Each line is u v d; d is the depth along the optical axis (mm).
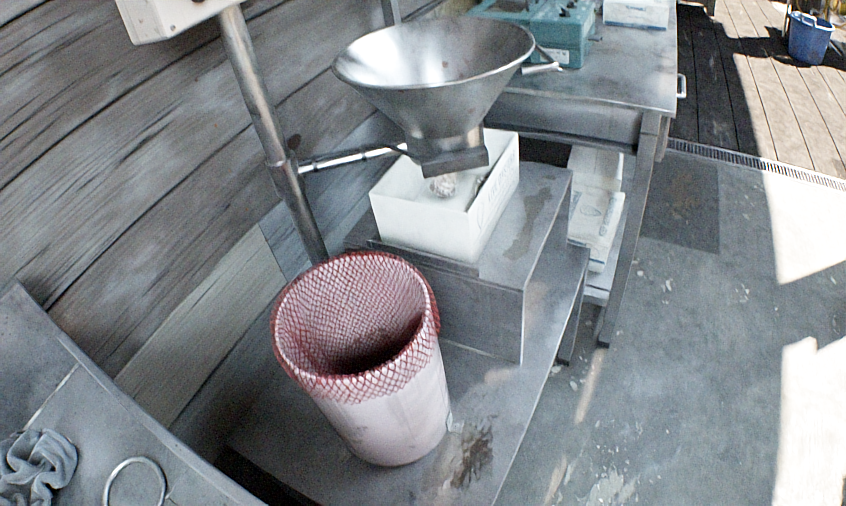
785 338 1277
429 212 750
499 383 874
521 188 930
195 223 759
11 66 408
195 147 721
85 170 549
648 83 908
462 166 723
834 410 1034
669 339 1396
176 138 682
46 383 494
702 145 2157
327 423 864
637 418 1226
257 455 826
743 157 2051
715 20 3659
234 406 936
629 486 1082
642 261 1665
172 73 640
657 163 2095
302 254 1049
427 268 826
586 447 1197
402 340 871
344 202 1150
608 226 1325
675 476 1066
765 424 1090
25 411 463
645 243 1730
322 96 980
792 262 1498
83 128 530
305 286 703
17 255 475
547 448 1221
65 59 475
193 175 732
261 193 889
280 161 753
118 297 641
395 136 1293
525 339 938
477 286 791
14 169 450
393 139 1287
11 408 443
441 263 795
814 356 1192
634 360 1371
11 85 416
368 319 832
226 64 730
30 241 490
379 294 774
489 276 771
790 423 1063
